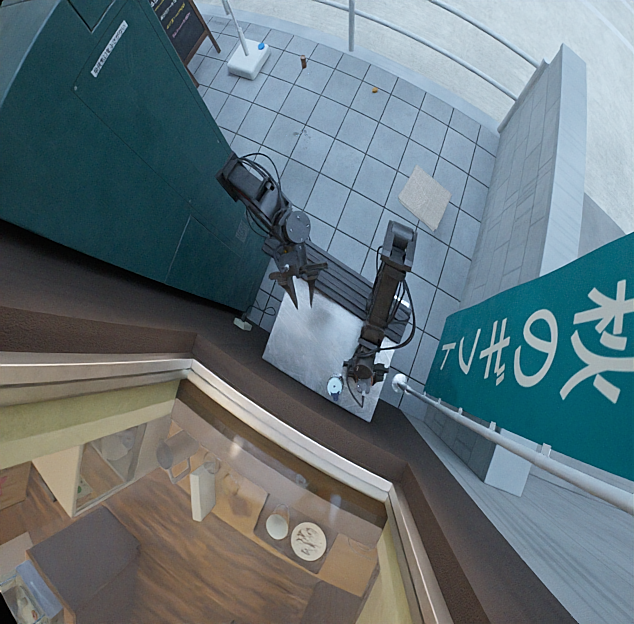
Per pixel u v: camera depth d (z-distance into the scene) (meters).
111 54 0.398
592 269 0.459
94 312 0.409
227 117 2.134
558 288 0.571
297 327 1.053
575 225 1.096
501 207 1.760
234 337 1.092
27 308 0.239
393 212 2.092
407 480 0.734
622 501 0.240
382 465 0.790
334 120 2.165
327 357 1.045
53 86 0.296
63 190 0.404
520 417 0.559
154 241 0.787
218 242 1.206
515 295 0.770
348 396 1.032
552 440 0.434
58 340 0.306
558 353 0.505
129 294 0.658
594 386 0.377
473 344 0.974
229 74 2.192
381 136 2.166
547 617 0.265
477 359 0.899
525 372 0.600
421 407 1.935
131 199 0.631
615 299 0.377
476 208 2.134
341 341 1.055
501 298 0.856
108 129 0.475
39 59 0.243
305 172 2.098
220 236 1.206
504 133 2.127
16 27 0.222
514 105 1.915
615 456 0.286
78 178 0.436
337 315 1.065
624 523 1.165
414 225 2.088
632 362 0.307
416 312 2.012
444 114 2.228
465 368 0.966
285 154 2.110
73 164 0.410
